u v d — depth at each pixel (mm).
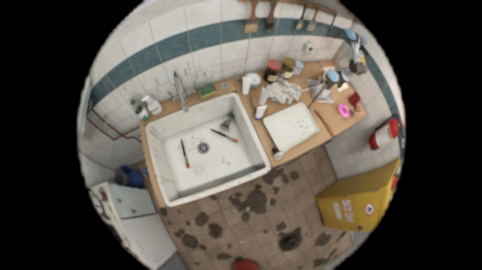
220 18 557
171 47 600
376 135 856
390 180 546
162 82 785
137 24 360
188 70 800
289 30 754
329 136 934
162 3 332
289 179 1719
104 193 660
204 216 1521
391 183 538
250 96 946
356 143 1288
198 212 1530
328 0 452
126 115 848
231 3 486
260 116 895
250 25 592
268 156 866
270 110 958
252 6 487
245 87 918
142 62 581
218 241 1429
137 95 760
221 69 912
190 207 1540
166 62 670
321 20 683
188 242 1385
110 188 757
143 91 762
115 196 781
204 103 946
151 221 1164
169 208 1507
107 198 670
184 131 1133
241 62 917
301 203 1631
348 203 1021
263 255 1388
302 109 976
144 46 504
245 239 1460
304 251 1403
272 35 768
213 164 1078
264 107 819
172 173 1030
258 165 996
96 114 568
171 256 1090
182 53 669
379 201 600
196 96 954
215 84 991
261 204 1610
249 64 962
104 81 494
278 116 945
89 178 759
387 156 839
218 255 1359
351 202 978
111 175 1353
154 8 334
